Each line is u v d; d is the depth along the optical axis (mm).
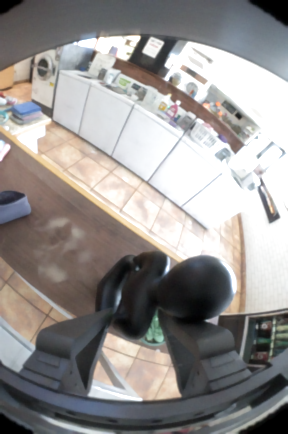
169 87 1558
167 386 830
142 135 1646
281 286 1341
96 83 1354
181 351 68
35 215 270
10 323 681
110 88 1357
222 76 2286
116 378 240
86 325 66
